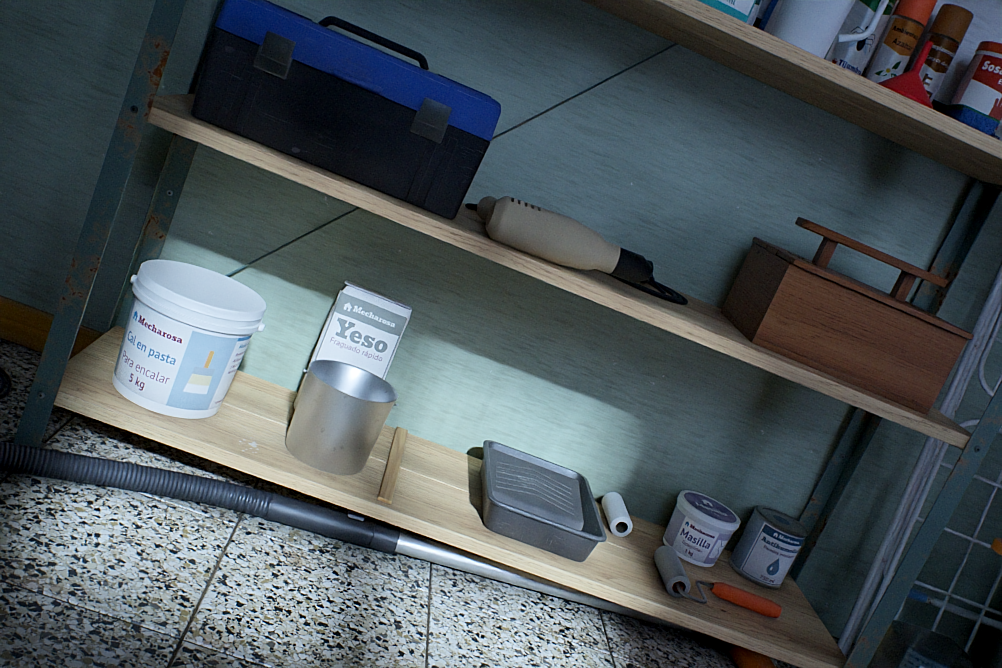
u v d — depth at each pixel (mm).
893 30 1631
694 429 1879
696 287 1810
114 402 1455
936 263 1807
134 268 1723
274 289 1765
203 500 1478
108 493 1414
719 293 1815
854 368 1533
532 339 1816
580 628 1606
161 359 1453
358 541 1544
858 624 1797
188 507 1467
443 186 1438
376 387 1618
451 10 1665
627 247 1783
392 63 1386
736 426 1883
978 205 1785
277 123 1394
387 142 1413
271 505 1503
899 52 1629
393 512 1493
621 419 1865
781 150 1756
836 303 1509
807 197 1780
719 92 1724
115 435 1586
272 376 1805
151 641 1149
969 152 1482
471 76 1694
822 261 1596
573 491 1771
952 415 1795
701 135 1740
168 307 1430
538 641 1511
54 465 1372
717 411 1873
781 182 1771
